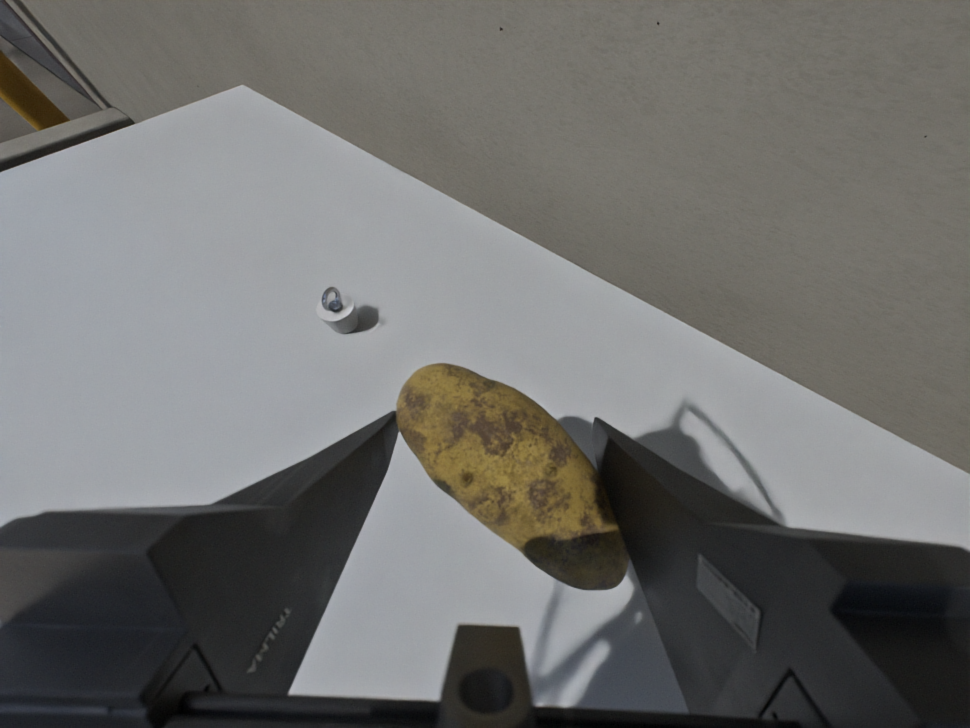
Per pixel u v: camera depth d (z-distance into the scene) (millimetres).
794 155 279
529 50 347
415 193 457
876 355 346
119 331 329
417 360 329
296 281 371
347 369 321
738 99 277
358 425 294
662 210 376
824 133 261
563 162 409
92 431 281
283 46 580
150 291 354
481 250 409
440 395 110
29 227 390
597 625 233
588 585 103
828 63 237
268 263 382
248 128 513
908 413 367
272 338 333
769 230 327
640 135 338
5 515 249
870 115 241
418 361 329
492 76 389
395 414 122
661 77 297
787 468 294
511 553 252
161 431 284
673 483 81
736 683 60
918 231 267
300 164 476
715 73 274
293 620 74
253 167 467
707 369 341
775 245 332
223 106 540
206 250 387
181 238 394
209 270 372
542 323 359
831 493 286
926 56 213
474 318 358
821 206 291
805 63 243
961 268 267
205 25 684
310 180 459
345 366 322
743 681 59
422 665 218
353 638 223
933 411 351
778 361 418
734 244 355
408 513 262
